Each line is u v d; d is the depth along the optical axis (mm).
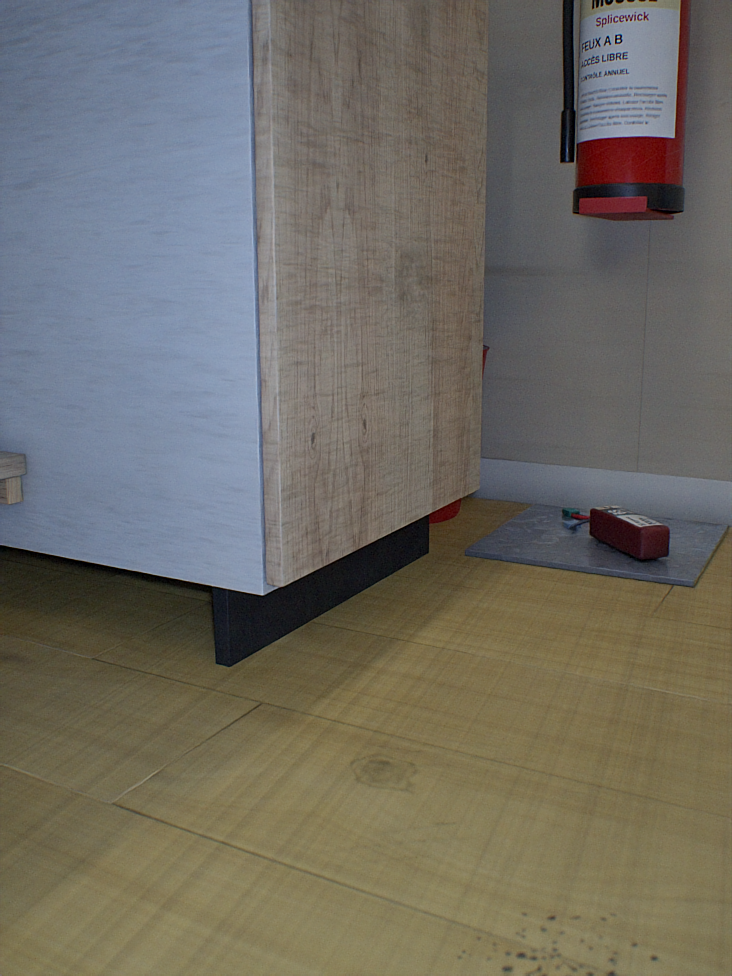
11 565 1252
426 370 1075
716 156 1340
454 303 1123
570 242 1467
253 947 534
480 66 1119
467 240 1137
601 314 1465
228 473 862
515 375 1553
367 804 682
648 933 542
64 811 672
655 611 1071
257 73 771
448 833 645
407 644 981
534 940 538
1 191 934
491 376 1573
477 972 513
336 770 730
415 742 774
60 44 862
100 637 1001
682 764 734
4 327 968
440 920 556
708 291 1382
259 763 741
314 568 907
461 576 1202
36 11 868
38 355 952
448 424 1143
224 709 834
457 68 1065
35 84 886
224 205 808
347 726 802
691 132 1350
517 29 1440
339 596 1098
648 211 1245
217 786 707
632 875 596
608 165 1253
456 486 1184
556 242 1477
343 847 630
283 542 855
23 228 928
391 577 1198
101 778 718
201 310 842
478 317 1190
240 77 776
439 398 1113
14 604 1102
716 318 1384
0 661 938
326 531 919
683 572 1181
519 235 1504
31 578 1198
